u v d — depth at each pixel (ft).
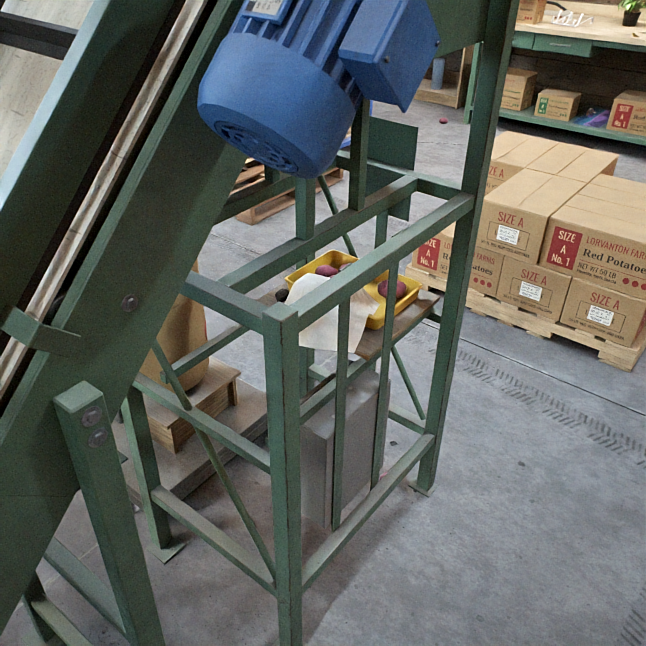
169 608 6.314
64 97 2.469
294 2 2.230
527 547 6.930
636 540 7.030
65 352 2.627
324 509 5.610
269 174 5.432
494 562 6.771
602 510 7.354
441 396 6.615
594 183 10.159
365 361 5.406
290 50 2.171
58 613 5.530
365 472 6.061
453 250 5.672
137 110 2.736
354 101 2.388
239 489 7.540
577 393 9.033
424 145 17.601
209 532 5.887
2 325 2.569
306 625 6.179
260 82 2.162
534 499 7.468
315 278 6.098
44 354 2.600
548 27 16.596
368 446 5.872
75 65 2.381
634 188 9.996
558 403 8.854
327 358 9.641
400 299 6.099
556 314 9.761
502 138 11.942
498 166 11.021
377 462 6.177
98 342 2.773
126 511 3.132
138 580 3.434
